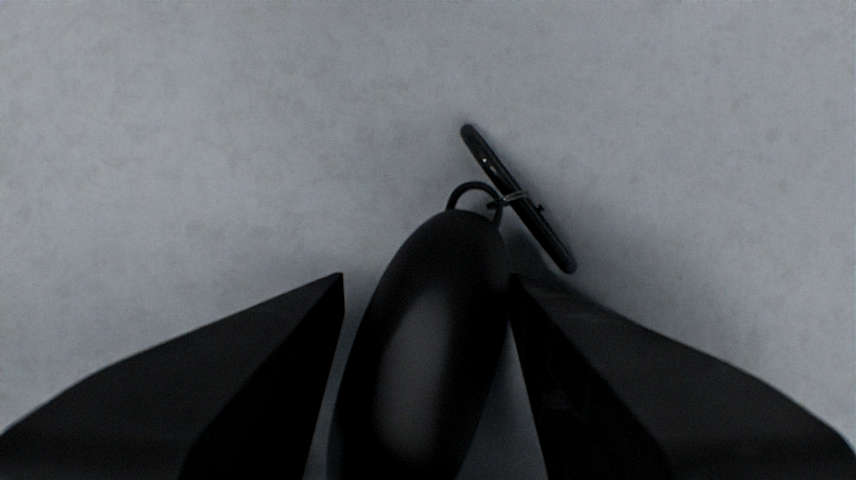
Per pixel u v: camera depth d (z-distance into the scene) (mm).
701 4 161
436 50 157
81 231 154
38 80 151
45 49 150
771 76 163
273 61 154
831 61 164
